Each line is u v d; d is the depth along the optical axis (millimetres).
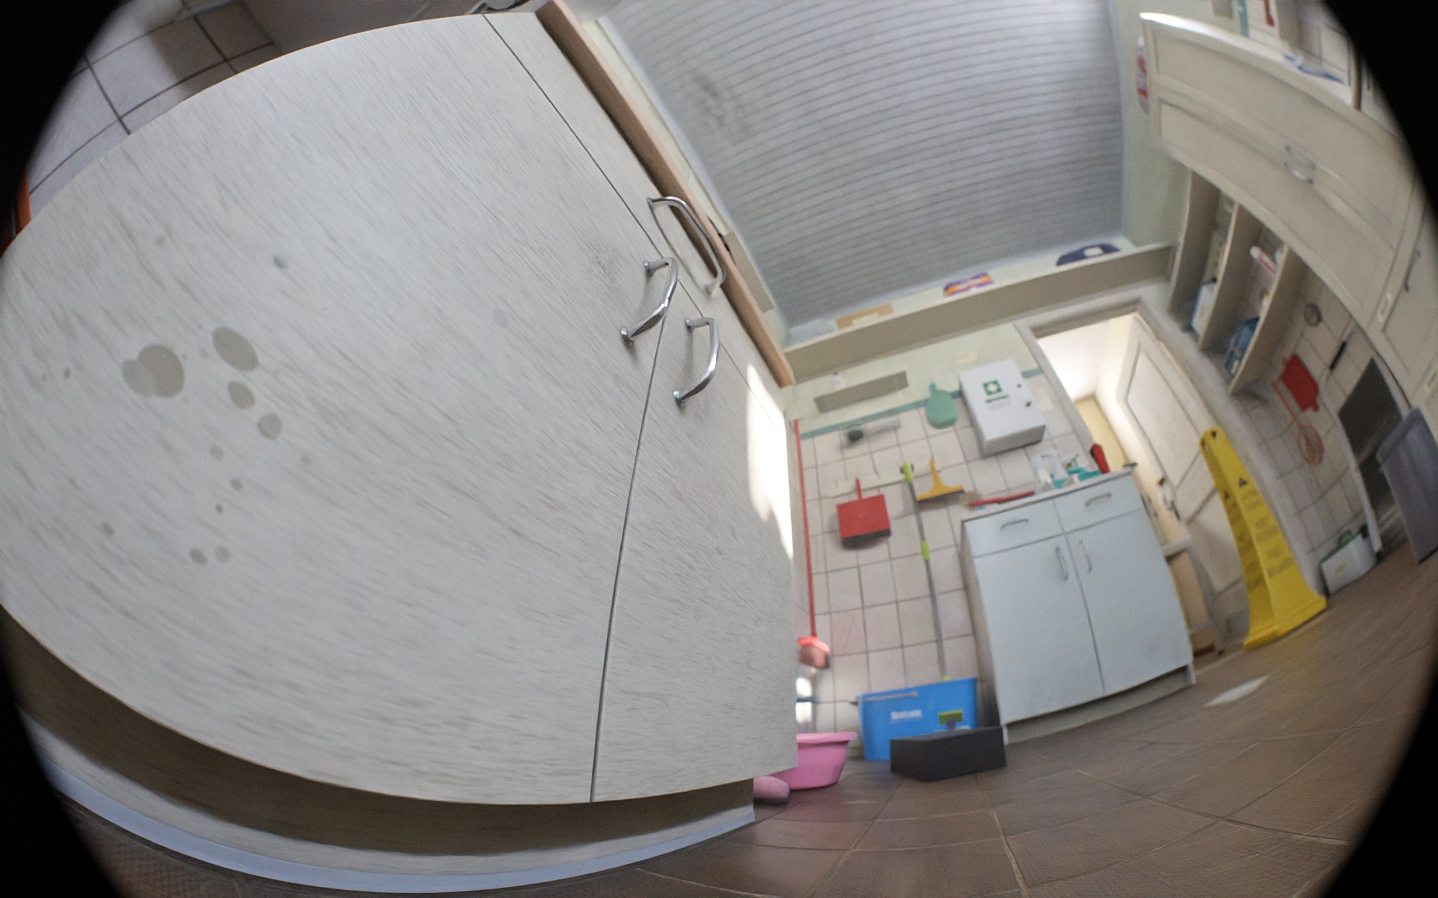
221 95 63
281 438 116
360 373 156
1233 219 821
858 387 2370
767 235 2512
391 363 173
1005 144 1809
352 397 150
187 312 76
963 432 2020
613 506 311
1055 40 1199
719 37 1548
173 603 60
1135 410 2200
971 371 2032
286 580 106
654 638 310
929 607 1659
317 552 122
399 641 144
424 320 194
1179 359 1540
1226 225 1009
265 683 84
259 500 103
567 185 347
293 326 125
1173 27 472
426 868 135
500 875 170
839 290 2813
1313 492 731
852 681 1638
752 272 1940
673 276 408
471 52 237
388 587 148
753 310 741
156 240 56
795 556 1895
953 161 1972
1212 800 106
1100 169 1738
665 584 344
